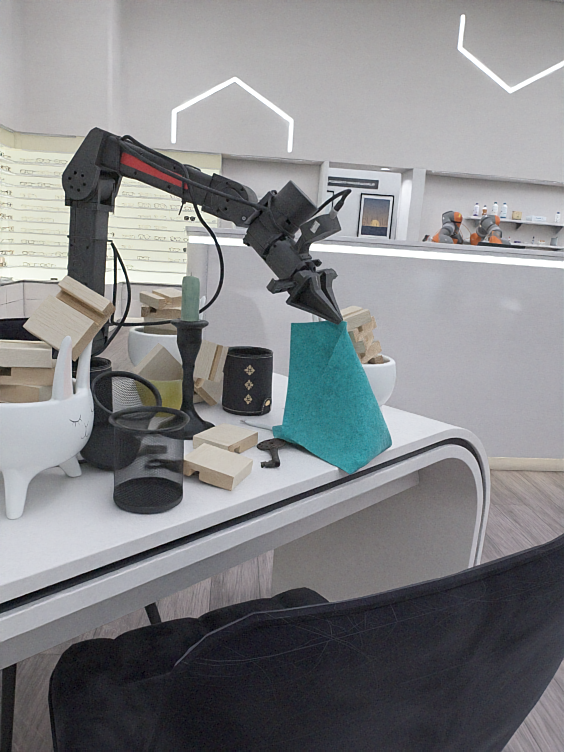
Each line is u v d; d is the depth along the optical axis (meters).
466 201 6.990
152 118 6.167
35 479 0.685
